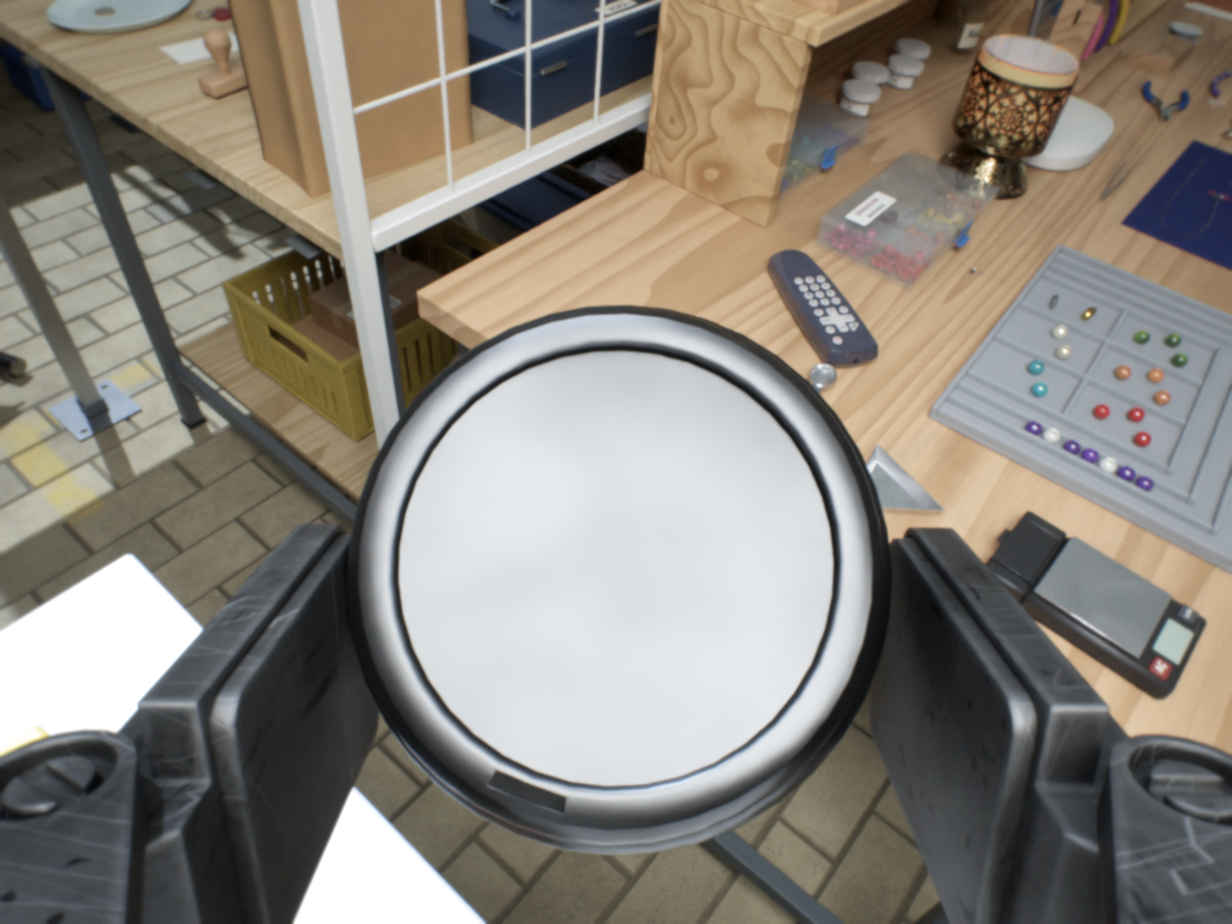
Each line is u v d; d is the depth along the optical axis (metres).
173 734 0.071
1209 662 0.557
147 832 0.067
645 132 1.952
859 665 0.090
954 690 0.086
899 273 0.824
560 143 0.857
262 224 2.099
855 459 0.096
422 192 0.865
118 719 0.300
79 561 1.404
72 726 0.297
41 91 2.334
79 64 0.992
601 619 0.092
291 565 0.094
